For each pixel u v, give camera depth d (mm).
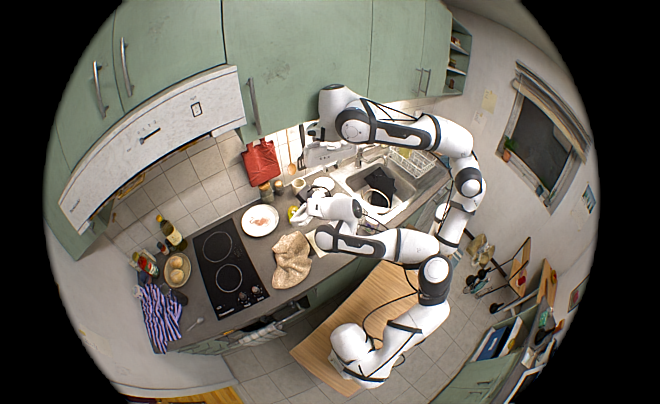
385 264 978
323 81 541
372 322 769
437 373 915
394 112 1369
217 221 1020
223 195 964
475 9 461
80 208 135
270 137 928
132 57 150
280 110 531
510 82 738
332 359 644
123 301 435
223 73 263
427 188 1185
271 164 960
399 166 1345
